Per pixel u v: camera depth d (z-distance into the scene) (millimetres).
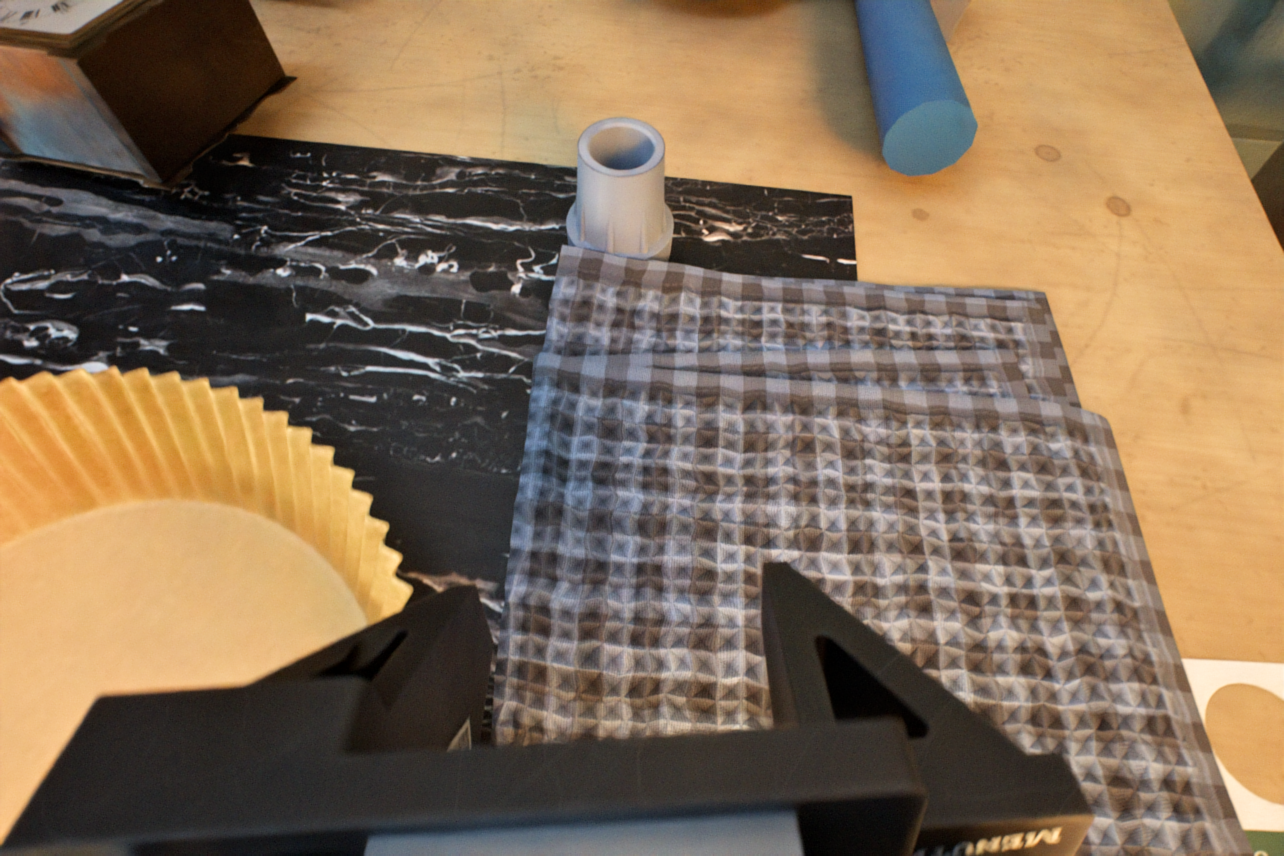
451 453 240
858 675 105
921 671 102
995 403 248
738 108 336
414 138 319
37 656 203
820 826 67
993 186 316
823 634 109
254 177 301
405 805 66
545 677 196
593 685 196
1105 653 206
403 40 354
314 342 260
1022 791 87
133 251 279
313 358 257
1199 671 214
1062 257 296
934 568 217
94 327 260
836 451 235
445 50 351
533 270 281
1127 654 206
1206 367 271
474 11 368
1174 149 333
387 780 68
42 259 275
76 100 251
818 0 384
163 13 255
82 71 235
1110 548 224
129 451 216
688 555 216
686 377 247
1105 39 375
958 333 268
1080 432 246
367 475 235
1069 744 194
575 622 205
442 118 326
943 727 94
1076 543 223
